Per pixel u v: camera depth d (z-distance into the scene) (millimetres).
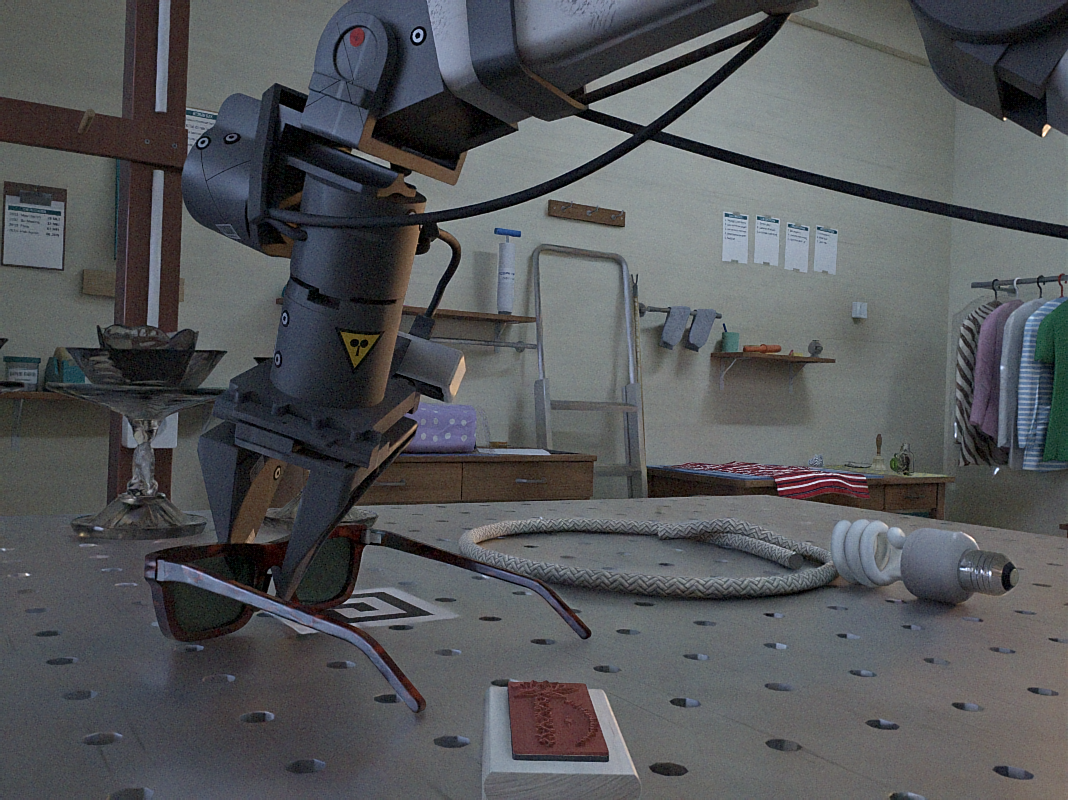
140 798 292
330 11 3283
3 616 495
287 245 500
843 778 320
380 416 483
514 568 650
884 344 4828
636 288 3966
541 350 3650
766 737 356
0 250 2774
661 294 4066
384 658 375
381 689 396
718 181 4226
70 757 314
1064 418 4193
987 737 366
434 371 569
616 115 3928
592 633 503
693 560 748
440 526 885
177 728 343
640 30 400
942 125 5046
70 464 2878
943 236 5064
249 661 430
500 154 3643
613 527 879
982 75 335
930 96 4990
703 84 419
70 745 324
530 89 425
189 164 491
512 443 3689
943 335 5076
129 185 1512
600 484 3912
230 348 3121
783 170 444
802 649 487
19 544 709
